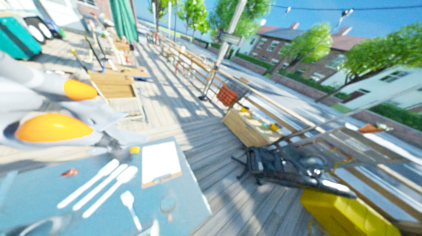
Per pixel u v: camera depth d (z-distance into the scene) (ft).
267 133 5.628
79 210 1.424
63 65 8.060
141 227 1.459
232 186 4.508
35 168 3.254
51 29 11.303
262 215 3.978
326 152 4.727
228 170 5.044
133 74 5.803
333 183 2.315
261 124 6.225
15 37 6.555
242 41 5.694
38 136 0.986
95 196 1.567
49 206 1.380
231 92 7.483
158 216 1.588
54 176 1.611
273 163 4.382
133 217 1.498
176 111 7.526
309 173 4.464
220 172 4.851
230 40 6.261
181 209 1.724
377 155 3.650
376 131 3.344
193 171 4.540
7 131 0.995
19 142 0.971
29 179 1.515
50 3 12.565
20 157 3.354
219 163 5.205
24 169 3.172
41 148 1.088
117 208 1.535
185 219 1.645
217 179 4.562
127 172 1.883
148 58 15.806
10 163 3.190
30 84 1.381
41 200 1.400
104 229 1.361
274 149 6.714
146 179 1.901
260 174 3.399
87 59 9.960
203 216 1.733
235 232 3.393
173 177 2.054
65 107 2.124
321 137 4.741
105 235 1.327
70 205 1.436
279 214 4.168
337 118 4.177
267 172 3.173
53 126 1.032
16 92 0.969
